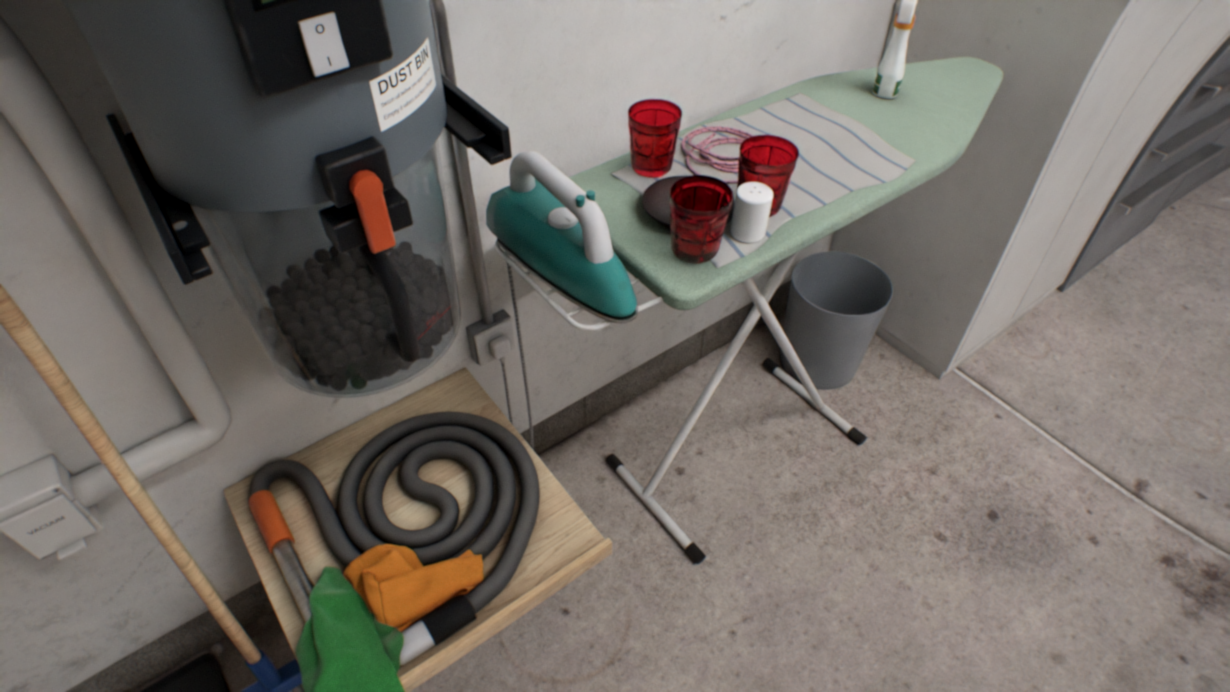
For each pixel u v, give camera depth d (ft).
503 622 3.635
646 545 5.501
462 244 4.219
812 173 3.815
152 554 4.173
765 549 5.466
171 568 4.328
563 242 3.167
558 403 5.796
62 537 3.433
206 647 4.977
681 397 6.498
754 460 6.021
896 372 6.670
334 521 3.946
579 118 4.194
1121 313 7.167
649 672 4.858
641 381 6.413
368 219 2.261
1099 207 6.489
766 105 4.317
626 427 6.273
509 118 3.902
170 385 3.611
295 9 1.850
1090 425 6.207
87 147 2.663
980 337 6.510
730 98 4.882
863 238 6.600
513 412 5.499
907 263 6.314
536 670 4.877
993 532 5.522
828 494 5.788
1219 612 5.096
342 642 3.447
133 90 2.029
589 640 5.013
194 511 4.182
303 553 3.920
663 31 4.190
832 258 6.388
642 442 6.160
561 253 3.168
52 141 2.517
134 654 4.586
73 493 3.418
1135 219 7.529
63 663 4.253
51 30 2.505
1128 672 4.795
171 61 1.906
